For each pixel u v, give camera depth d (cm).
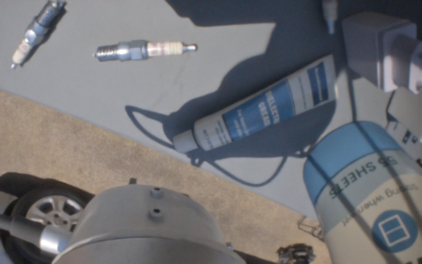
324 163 18.2
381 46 8.9
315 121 18.5
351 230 13.2
